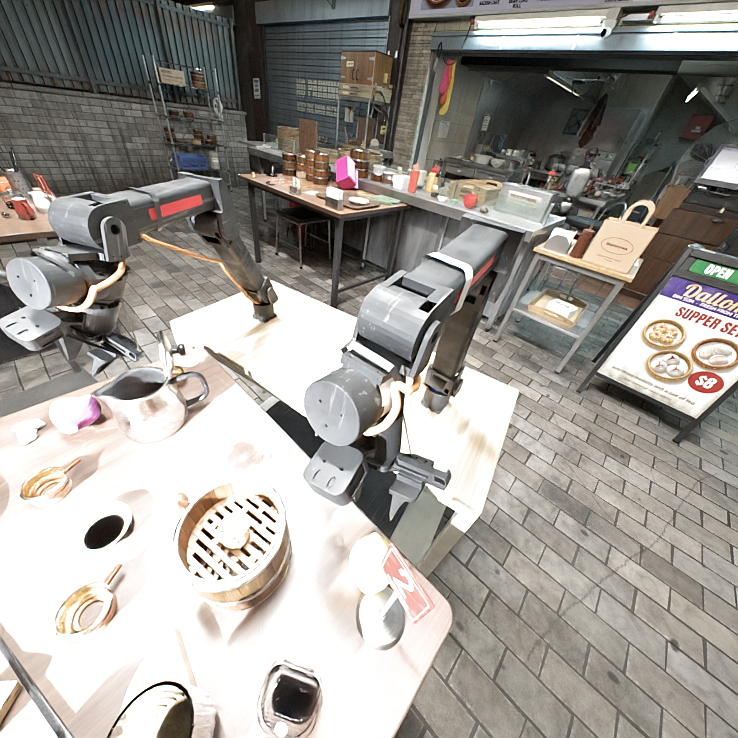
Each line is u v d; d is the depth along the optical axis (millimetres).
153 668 335
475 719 845
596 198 3735
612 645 1006
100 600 392
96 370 497
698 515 1421
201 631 381
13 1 3122
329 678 363
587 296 3378
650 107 5345
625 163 6128
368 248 3086
